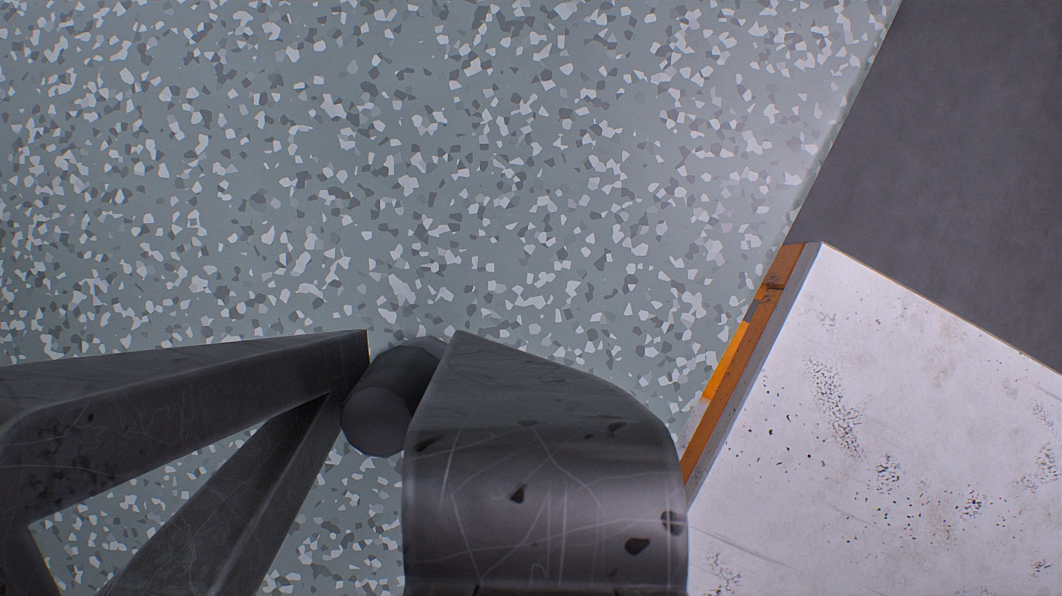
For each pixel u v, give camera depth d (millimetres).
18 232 135
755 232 136
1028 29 1005
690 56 133
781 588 287
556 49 133
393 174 135
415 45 133
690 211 135
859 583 287
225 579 72
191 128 134
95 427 51
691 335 137
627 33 133
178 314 137
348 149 134
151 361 68
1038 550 287
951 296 1039
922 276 1036
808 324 278
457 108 134
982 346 279
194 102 133
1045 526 286
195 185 135
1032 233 1031
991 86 1012
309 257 136
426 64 133
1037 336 1044
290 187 135
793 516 284
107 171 134
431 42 133
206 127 134
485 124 134
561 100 134
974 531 286
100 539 141
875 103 1015
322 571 141
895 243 1032
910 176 1024
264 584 141
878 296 277
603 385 58
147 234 135
